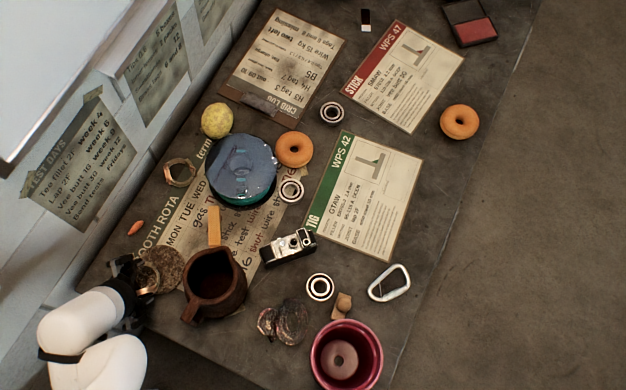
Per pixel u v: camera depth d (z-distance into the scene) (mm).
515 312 1898
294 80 1315
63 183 907
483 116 1310
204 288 1107
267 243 1160
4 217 803
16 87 687
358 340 1045
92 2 754
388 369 1077
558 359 1846
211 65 1310
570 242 2006
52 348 745
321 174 1229
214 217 1151
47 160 834
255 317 1101
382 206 1205
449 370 1812
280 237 1167
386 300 1117
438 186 1233
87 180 978
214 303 939
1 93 667
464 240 1987
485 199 2054
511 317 1890
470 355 1834
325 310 1113
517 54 1383
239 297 1016
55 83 755
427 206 1213
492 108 1319
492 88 1341
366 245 1168
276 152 1210
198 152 1233
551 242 2002
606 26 2389
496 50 1384
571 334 1880
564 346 1864
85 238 1081
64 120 833
